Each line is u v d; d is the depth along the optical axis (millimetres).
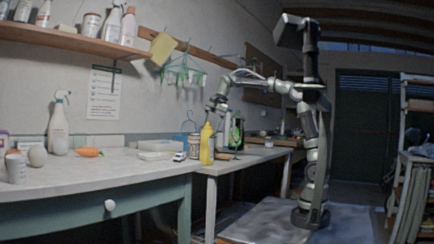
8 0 524
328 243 714
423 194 1430
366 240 692
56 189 480
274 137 2456
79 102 1046
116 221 1254
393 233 1586
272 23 3133
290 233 817
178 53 1639
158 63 1301
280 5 3428
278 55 3361
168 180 885
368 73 4068
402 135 2024
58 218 503
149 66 1428
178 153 971
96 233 1126
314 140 892
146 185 792
